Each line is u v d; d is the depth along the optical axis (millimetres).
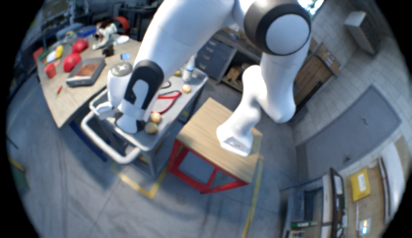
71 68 471
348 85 1261
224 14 136
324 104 1852
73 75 433
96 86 511
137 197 898
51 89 321
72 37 555
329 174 855
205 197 1148
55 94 334
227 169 560
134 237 651
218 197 1193
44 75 293
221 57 1932
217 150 601
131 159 393
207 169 1086
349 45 1042
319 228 770
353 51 1050
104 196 747
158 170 963
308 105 2382
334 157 1217
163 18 130
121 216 722
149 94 212
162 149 1139
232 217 1098
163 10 123
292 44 115
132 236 649
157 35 151
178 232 842
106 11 1936
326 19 1030
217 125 693
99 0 1451
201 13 123
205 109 729
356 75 1053
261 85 396
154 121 548
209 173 1070
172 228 848
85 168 779
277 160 1832
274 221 1184
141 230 725
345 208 561
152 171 738
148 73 179
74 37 586
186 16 125
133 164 898
